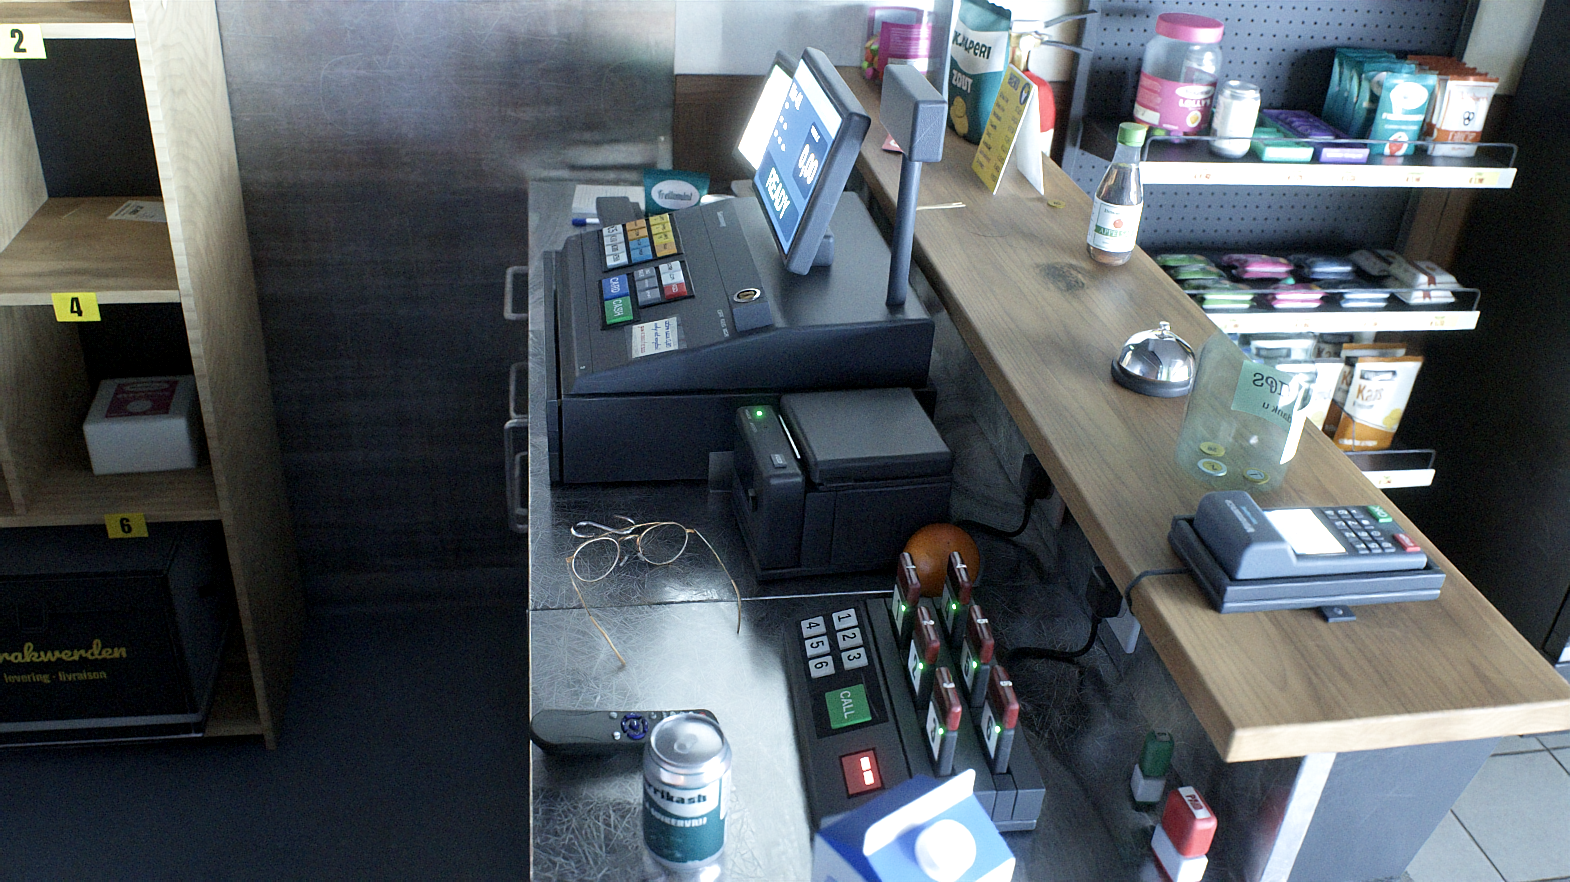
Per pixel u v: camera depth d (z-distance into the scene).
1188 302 1.482
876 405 1.374
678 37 2.196
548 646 1.226
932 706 1.057
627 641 1.239
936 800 0.741
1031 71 2.328
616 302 1.519
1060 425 1.219
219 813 2.198
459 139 2.224
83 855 2.099
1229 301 2.285
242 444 2.157
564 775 1.087
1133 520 1.088
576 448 1.435
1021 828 1.056
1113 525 1.080
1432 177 2.220
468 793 2.277
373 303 2.350
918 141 1.322
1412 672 0.938
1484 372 2.576
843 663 1.163
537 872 0.998
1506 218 2.498
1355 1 2.316
